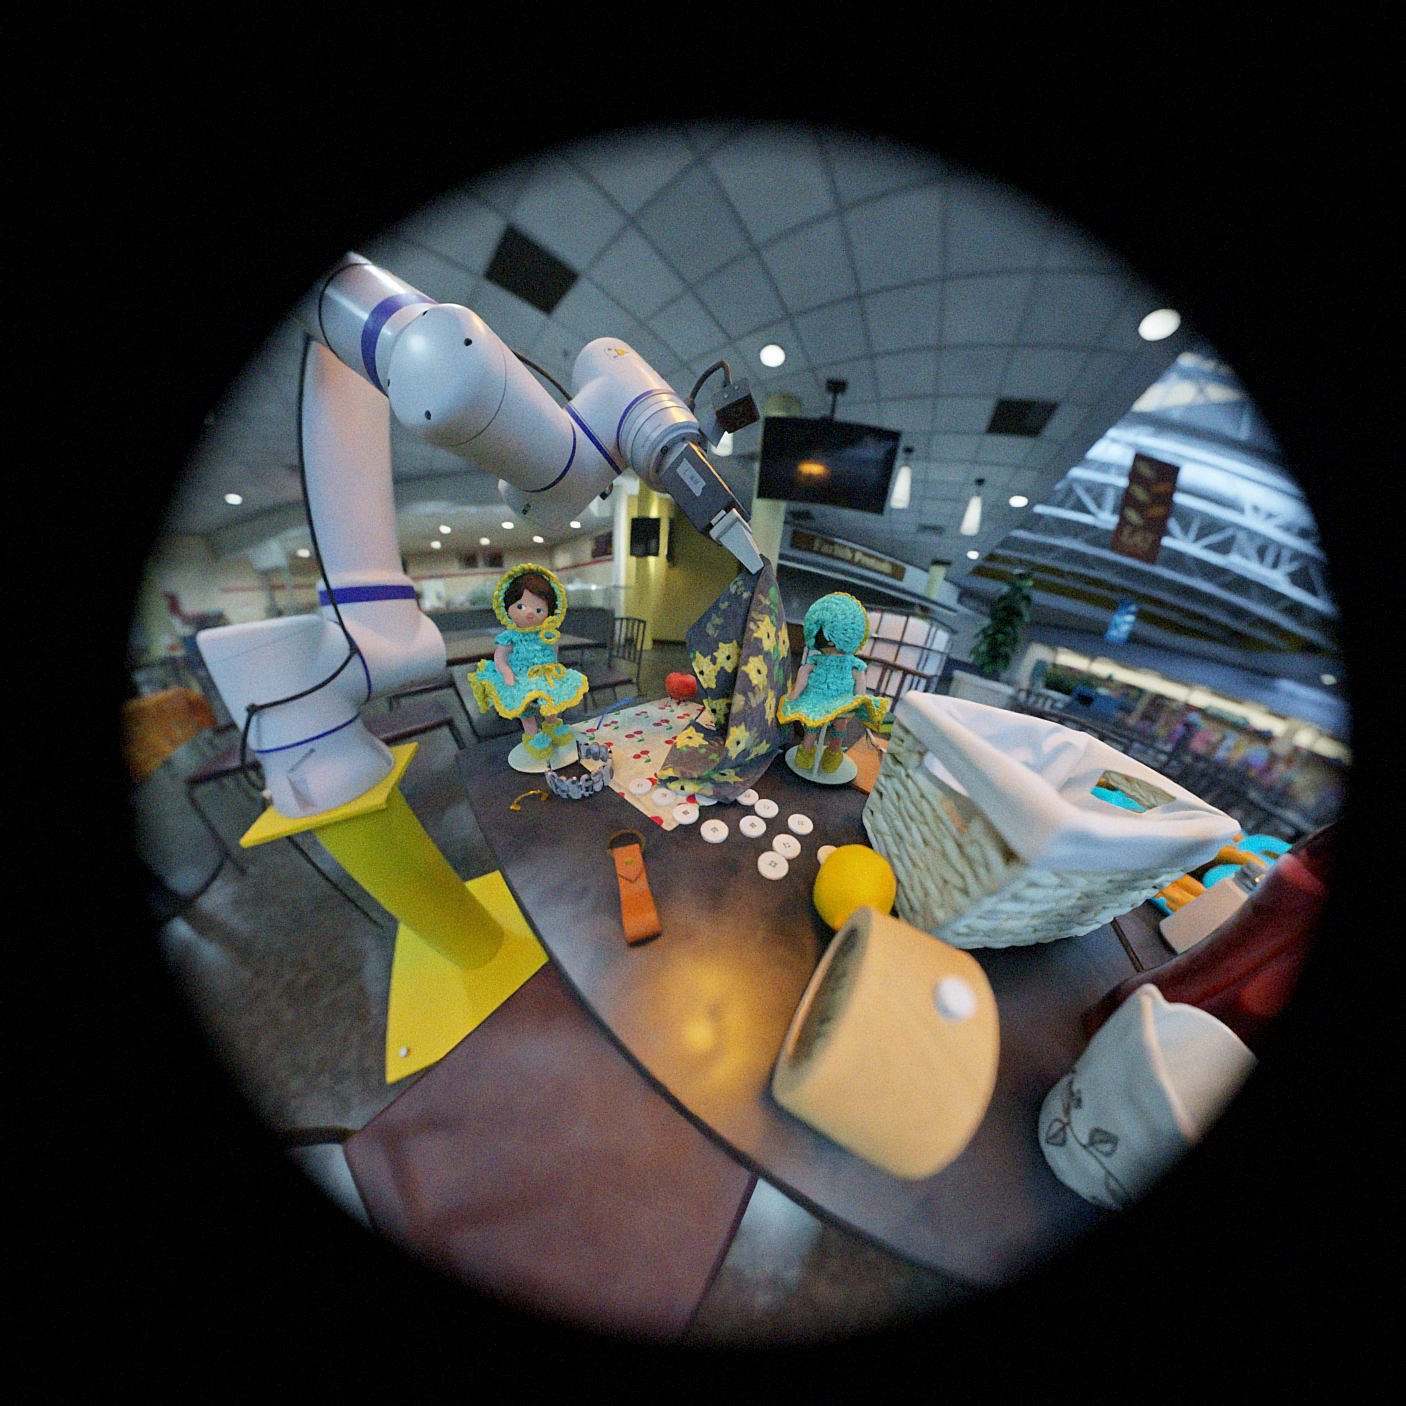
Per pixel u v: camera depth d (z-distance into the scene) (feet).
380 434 0.562
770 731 0.998
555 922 0.432
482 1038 0.592
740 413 0.622
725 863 0.638
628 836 0.672
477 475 10.456
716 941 0.459
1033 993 0.326
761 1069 0.274
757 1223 0.564
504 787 0.748
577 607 15.668
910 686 5.955
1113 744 2.999
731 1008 0.353
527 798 0.726
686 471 0.690
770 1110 0.226
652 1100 0.574
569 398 0.722
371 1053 0.746
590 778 0.760
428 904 1.205
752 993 0.378
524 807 0.691
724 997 0.368
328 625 0.668
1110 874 0.241
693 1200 0.330
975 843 0.351
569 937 0.413
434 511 10.616
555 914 0.446
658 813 0.765
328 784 0.680
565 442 0.582
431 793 3.279
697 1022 0.328
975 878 0.340
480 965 1.599
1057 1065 0.204
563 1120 0.460
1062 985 0.323
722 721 1.095
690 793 0.865
